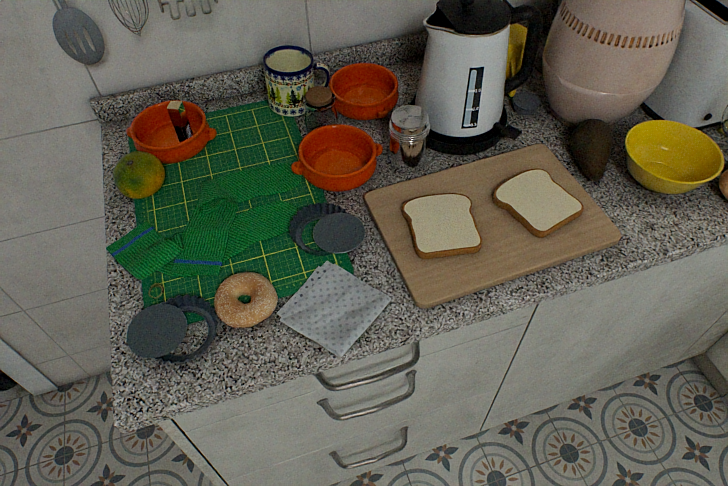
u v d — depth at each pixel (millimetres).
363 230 811
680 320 1213
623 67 828
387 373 800
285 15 981
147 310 728
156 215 863
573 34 842
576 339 1084
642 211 858
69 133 1021
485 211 841
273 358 710
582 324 1029
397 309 753
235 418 848
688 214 852
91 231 1220
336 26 1030
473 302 758
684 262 956
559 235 810
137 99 993
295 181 900
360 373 871
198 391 683
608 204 868
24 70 907
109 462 1503
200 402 682
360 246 823
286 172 912
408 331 732
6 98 933
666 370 1647
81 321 1447
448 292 750
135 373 700
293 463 1103
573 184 874
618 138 964
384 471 1477
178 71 997
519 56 994
